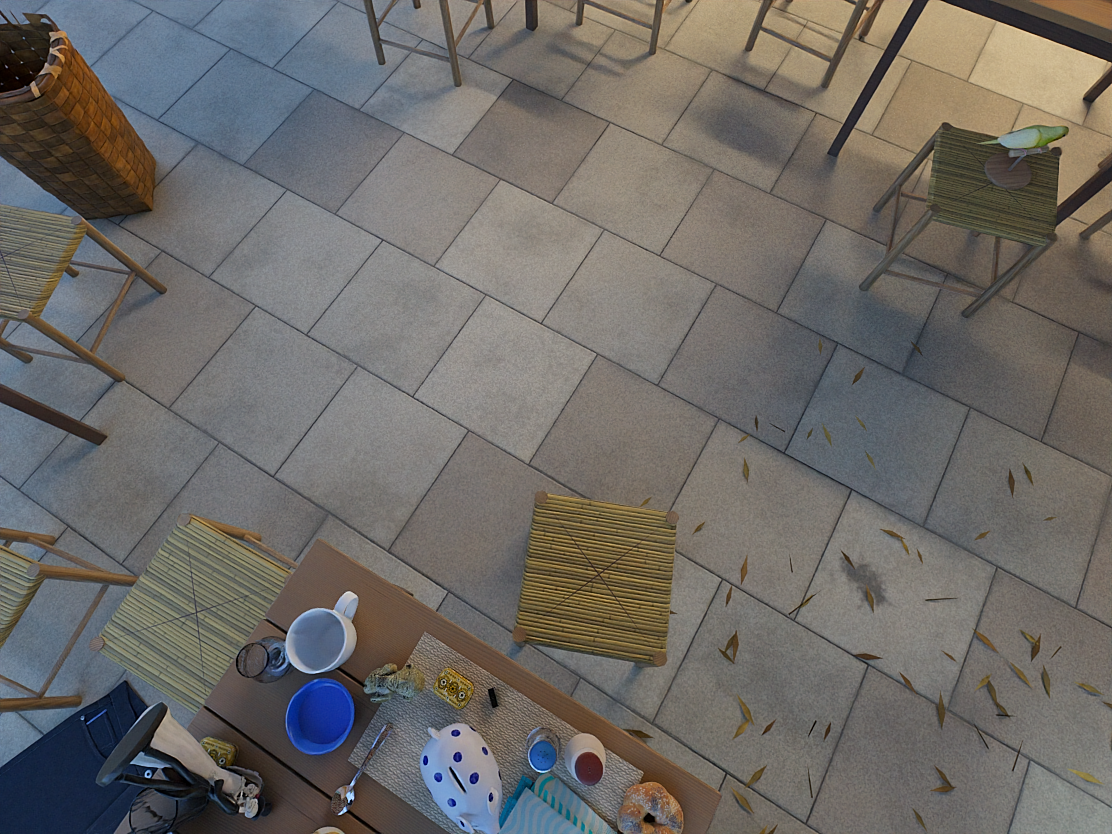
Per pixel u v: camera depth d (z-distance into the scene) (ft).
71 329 6.354
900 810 4.806
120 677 5.213
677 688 5.121
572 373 6.099
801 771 4.905
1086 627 5.237
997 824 4.766
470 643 3.287
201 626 4.214
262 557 4.377
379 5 7.889
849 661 5.172
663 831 2.910
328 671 3.250
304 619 3.091
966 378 6.021
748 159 6.962
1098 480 5.662
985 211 5.267
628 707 5.078
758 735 4.995
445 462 5.809
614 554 4.336
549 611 4.212
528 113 7.240
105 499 5.738
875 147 6.993
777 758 4.938
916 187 6.798
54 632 5.344
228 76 7.514
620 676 5.158
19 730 5.087
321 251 6.630
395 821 3.015
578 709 3.171
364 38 7.695
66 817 4.853
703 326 6.254
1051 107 7.154
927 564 5.430
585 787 3.042
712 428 5.884
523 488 5.713
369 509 5.667
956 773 4.886
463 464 5.799
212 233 6.732
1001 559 5.436
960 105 7.183
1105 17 4.763
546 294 6.407
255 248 6.657
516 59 7.534
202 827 3.019
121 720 5.075
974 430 5.840
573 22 7.733
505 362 6.151
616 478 5.732
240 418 5.991
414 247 6.629
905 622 5.270
